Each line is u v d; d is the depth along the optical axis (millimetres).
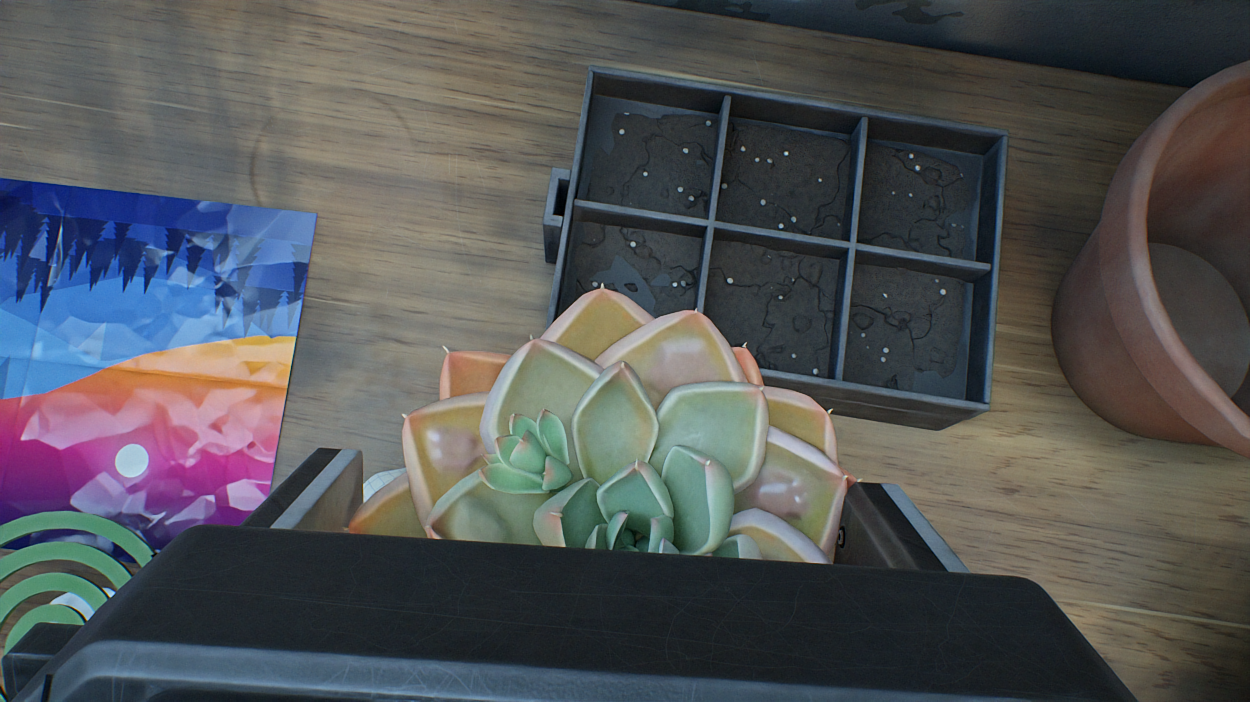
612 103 469
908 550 142
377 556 105
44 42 507
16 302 478
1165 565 468
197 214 489
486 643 92
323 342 479
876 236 458
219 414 470
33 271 481
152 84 504
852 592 104
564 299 449
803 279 452
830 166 461
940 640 97
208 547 105
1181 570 468
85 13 511
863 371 444
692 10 538
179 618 93
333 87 506
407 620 95
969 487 473
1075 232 501
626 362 170
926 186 464
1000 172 444
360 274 487
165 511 460
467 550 108
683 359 181
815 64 516
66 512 430
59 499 460
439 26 515
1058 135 511
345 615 95
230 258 485
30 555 426
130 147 497
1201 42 497
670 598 101
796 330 445
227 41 510
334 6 515
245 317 479
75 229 486
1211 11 474
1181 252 493
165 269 483
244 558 104
